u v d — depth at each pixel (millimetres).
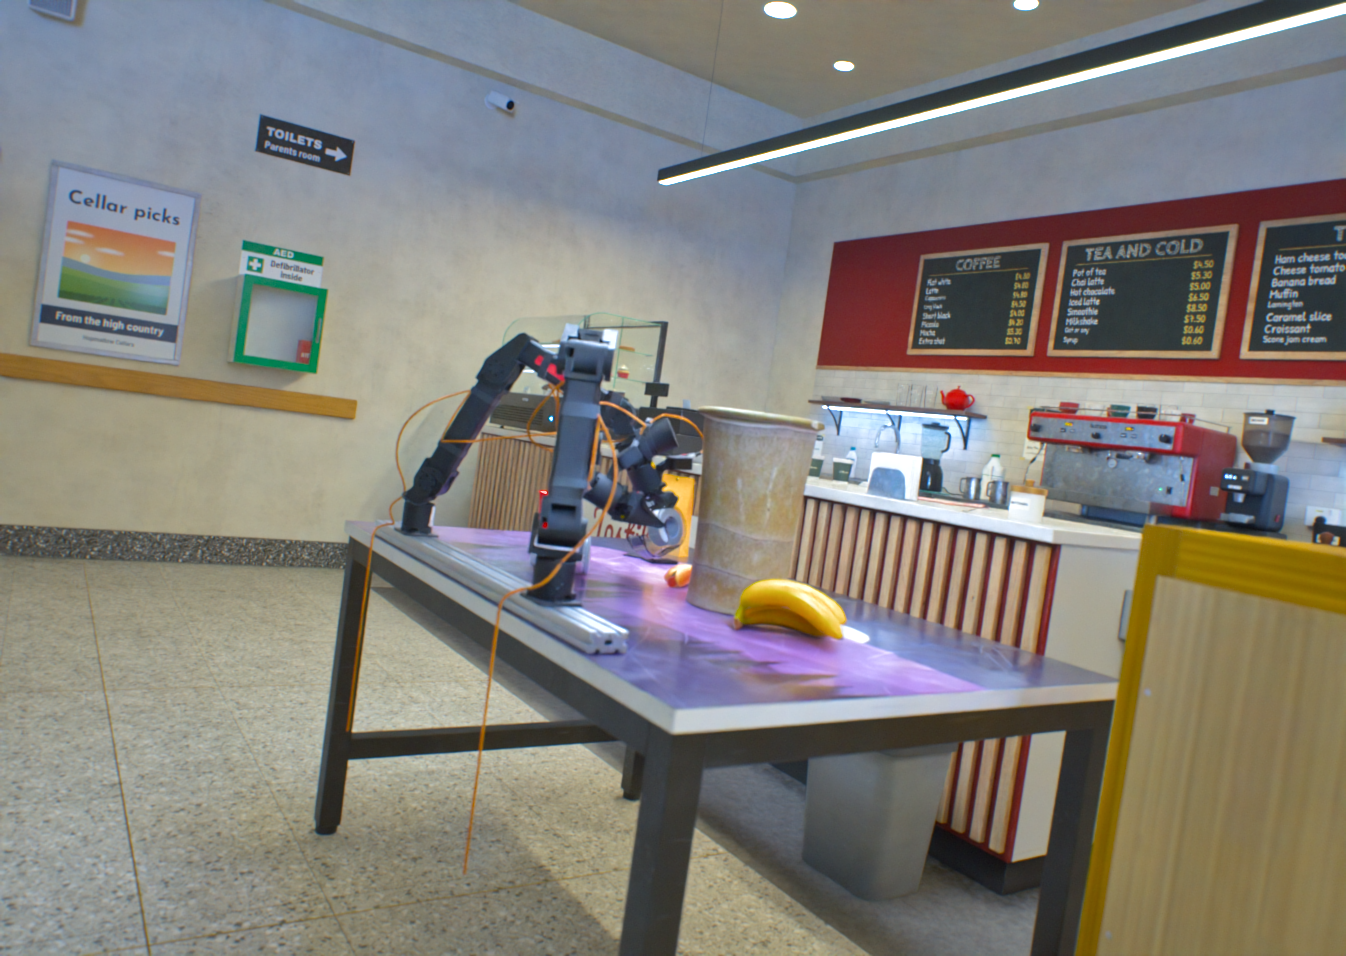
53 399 4598
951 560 2551
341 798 2187
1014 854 2326
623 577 1929
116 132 4632
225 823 2160
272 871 1979
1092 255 4901
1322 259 4000
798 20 5249
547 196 5928
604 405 1862
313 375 5263
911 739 1291
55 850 1937
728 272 6746
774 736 1152
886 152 6075
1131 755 1139
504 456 4954
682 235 6504
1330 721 950
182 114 4781
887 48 5444
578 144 6009
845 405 6051
